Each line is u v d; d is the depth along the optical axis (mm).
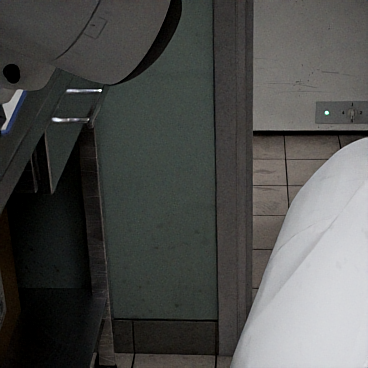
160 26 526
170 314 2085
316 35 3029
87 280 2059
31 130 1173
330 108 3144
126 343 2127
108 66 532
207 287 2043
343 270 323
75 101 1480
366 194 334
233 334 2089
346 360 302
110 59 527
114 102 1848
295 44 3049
